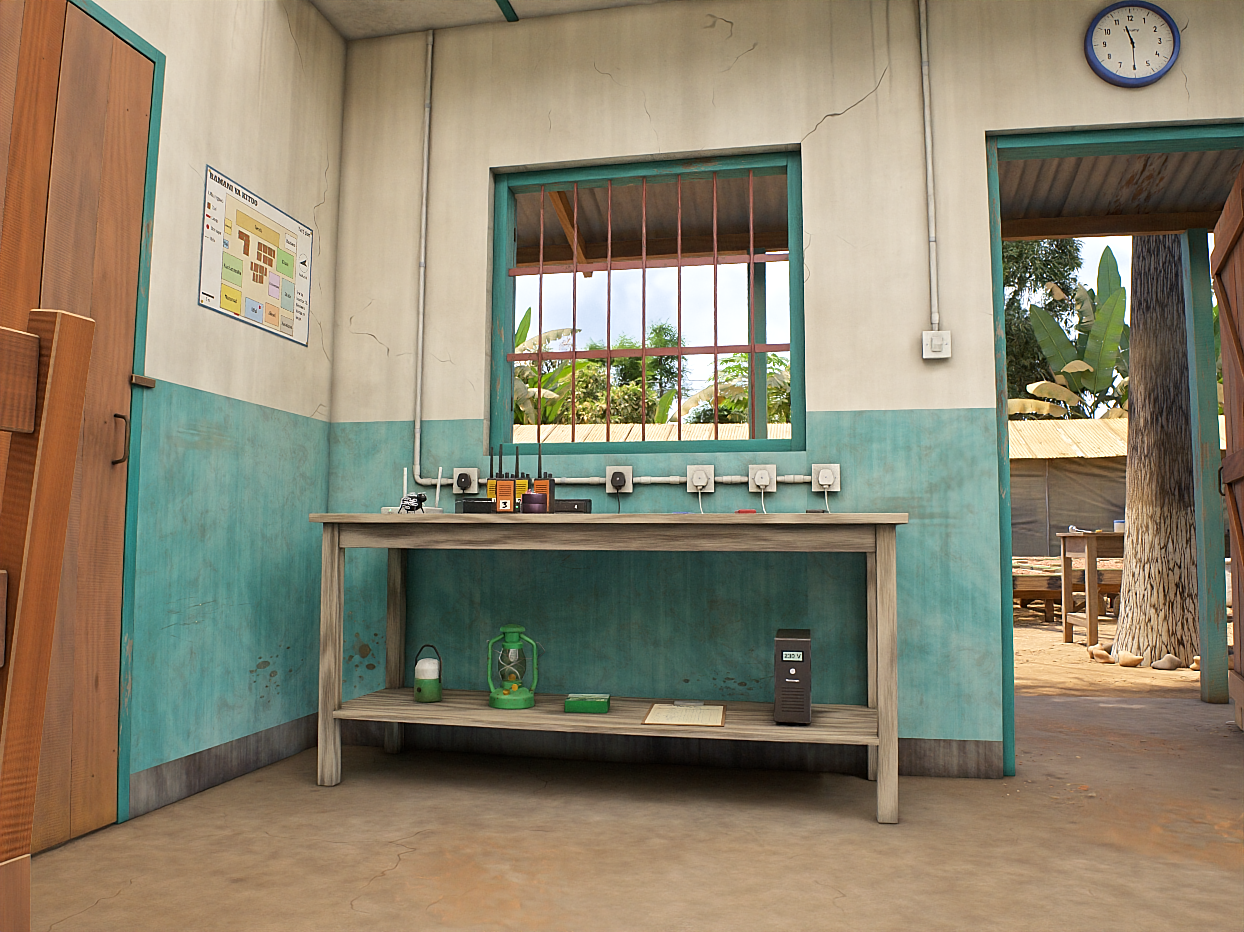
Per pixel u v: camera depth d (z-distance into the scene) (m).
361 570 3.247
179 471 2.500
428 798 2.548
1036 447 20.688
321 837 2.189
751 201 3.146
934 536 2.857
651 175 3.214
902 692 2.839
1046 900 1.798
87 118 2.157
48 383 0.687
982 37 2.945
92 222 2.181
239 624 2.761
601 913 1.758
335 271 3.356
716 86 3.119
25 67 1.971
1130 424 5.592
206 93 2.611
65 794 2.070
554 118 3.233
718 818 2.383
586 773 2.850
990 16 2.945
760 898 1.835
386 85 3.384
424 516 2.626
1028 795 2.572
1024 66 2.910
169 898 1.779
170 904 1.749
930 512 2.865
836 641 2.893
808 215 3.019
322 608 2.701
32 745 0.699
